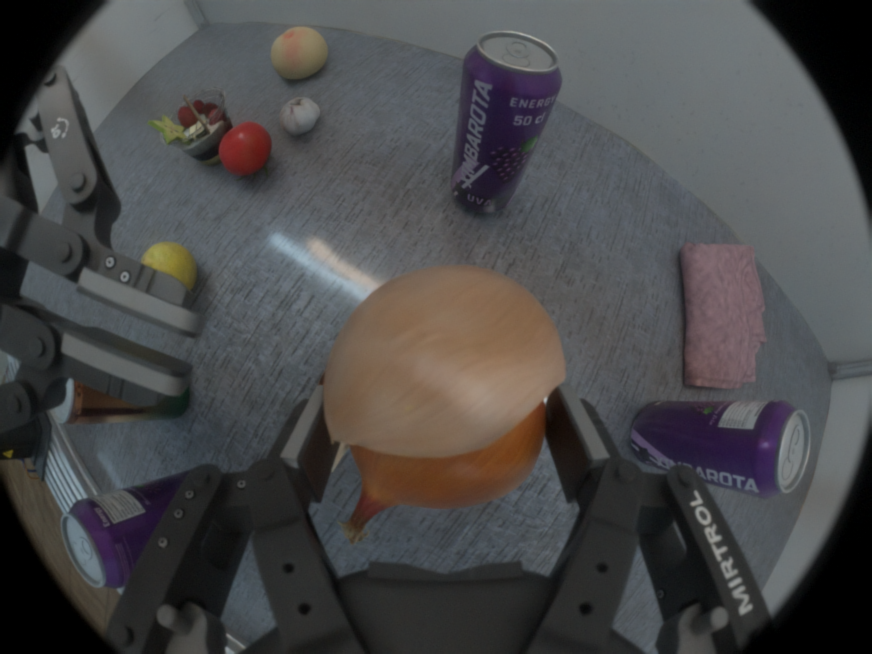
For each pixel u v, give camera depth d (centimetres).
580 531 5.3
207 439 25.2
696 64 17.2
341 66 35.2
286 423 9.2
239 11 38.0
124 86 37.1
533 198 30.2
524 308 6.6
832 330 23.0
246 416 25.7
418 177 30.6
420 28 32.7
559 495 24.4
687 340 26.4
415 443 5.4
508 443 8.3
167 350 26.9
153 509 14.0
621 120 30.4
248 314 27.7
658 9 14.6
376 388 5.7
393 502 10.2
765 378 26.1
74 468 21.1
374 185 30.4
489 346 5.7
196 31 42.8
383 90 33.7
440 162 31.0
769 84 12.1
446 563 23.1
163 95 36.6
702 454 15.1
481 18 27.5
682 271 27.8
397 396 5.5
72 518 8.0
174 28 37.2
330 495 24.4
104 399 14.7
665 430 19.8
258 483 6.4
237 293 28.1
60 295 28.4
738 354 24.2
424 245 29.0
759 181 21.7
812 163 13.7
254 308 27.8
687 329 26.5
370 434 5.7
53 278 29.1
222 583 5.1
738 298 24.9
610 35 20.8
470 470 8.1
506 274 28.5
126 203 31.2
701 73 17.6
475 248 29.0
